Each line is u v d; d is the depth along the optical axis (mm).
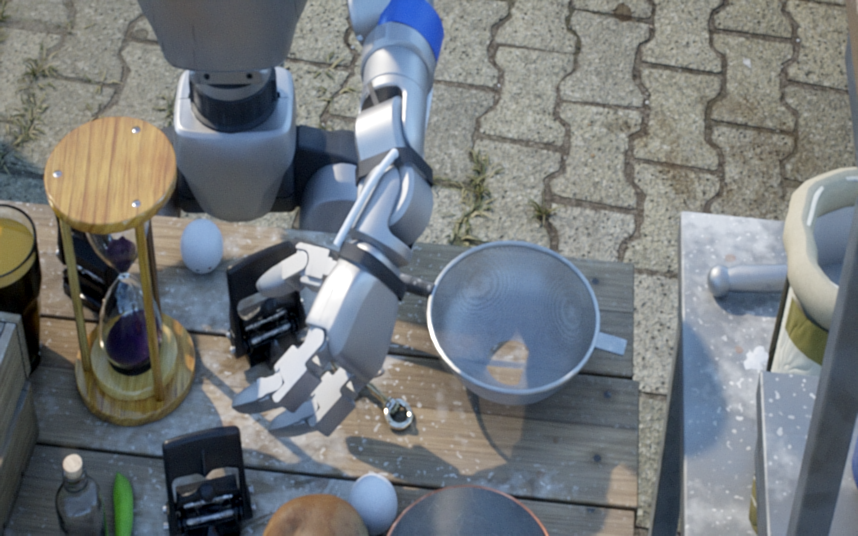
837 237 1311
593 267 1601
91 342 1515
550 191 2853
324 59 3059
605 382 1510
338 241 1373
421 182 1392
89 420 1471
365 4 1483
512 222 2801
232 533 1396
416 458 1452
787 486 1020
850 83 829
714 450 1436
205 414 1478
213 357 1520
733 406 1468
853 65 813
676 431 1744
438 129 2944
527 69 3051
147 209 1341
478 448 1460
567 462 1452
